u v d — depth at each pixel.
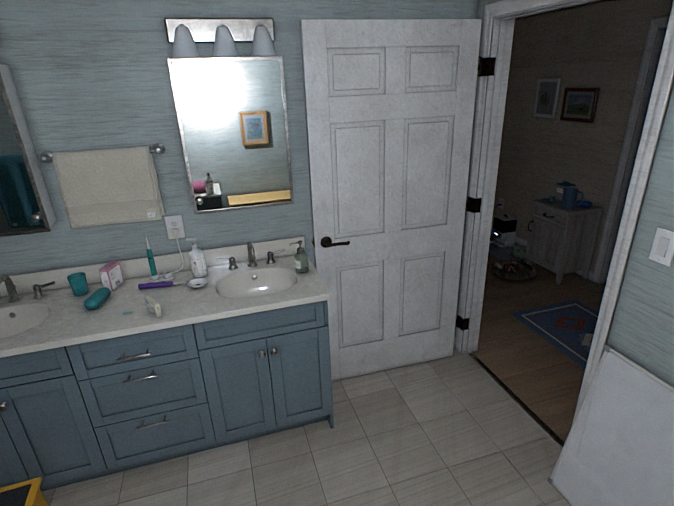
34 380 1.726
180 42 1.789
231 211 2.243
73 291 2.021
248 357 1.992
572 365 2.753
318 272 2.357
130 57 1.862
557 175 4.066
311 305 1.979
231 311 1.843
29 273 2.049
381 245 2.404
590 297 3.570
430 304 2.663
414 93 2.131
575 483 1.841
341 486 1.994
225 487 2.012
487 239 2.607
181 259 2.238
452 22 2.053
